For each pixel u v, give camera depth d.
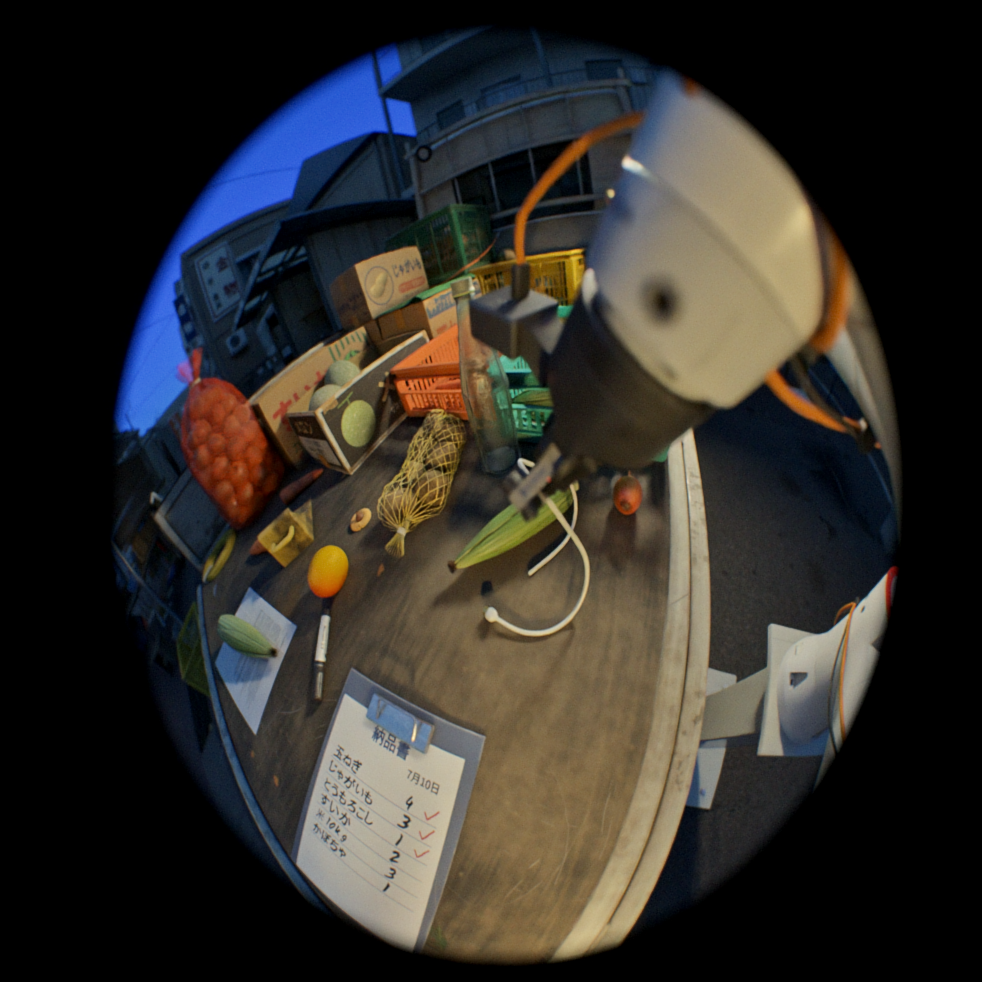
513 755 0.215
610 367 0.076
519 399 0.509
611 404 0.085
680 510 0.370
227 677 0.284
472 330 0.147
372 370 0.631
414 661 0.301
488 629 0.314
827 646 0.123
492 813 0.176
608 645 0.270
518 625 0.310
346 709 0.259
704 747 0.404
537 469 0.133
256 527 0.604
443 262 1.014
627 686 0.235
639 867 0.114
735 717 0.276
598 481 0.438
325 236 2.492
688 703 0.221
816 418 0.055
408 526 0.464
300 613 0.376
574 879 0.113
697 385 0.060
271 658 0.317
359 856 0.129
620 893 0.090
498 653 0.292
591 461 0.138
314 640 0.337
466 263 1.004
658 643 0.254
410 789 0.194
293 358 5.564
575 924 0.072
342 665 0.306
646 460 0.105
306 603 0.389
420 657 0.304
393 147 3.214
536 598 0.329
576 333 0.085
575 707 0.235
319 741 0.231
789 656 0.191
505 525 0.352
